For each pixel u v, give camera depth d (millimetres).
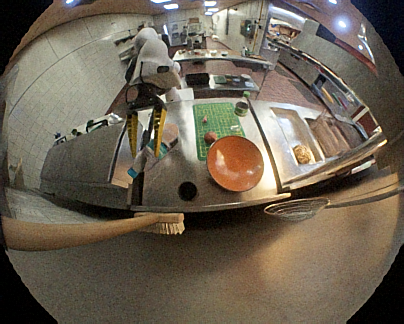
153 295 59
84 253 88
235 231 321
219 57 1258
